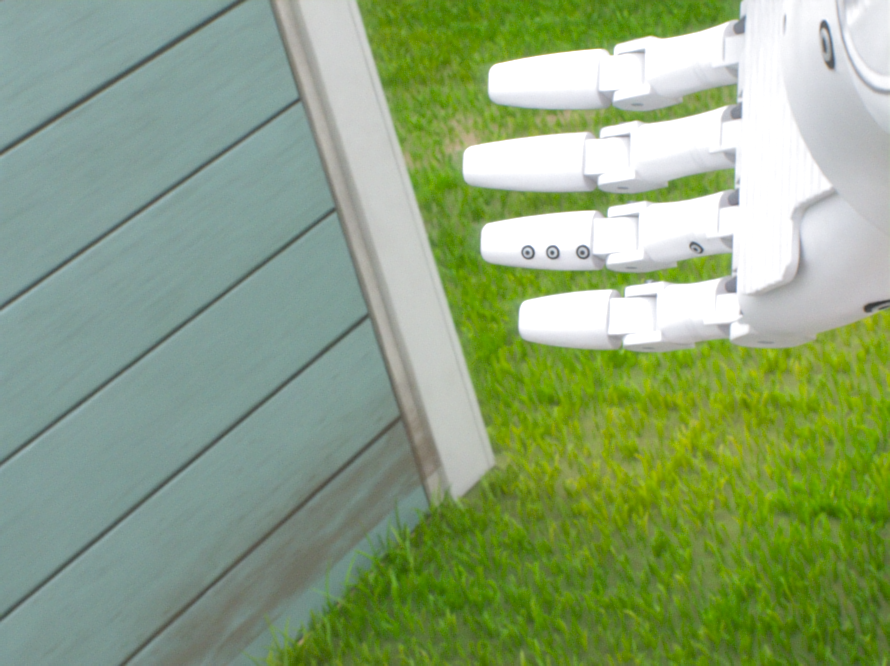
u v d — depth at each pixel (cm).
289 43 317.8
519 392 368.7
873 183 44.8
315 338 322.9
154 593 300.3
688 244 58.5
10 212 280.9
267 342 315.6
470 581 318.7
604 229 60.5
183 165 302.9
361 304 330.2
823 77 43.2
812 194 50.2
